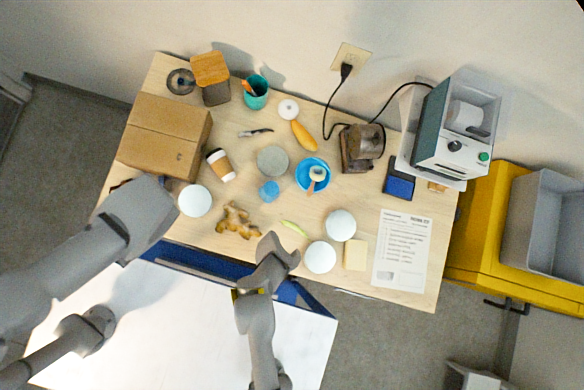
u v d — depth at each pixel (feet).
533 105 2.475
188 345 2.929
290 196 3.296
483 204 3.498
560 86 2.170
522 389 5.600
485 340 6.331
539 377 5.357
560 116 2.496
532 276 3.328
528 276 3.322
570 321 5.136
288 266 2.322
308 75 3.050
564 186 3.267
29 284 1.148
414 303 3.331
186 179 2.906
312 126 3.415
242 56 3.049
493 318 6.407
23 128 5.691
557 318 5.385
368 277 3.301
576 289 3.381
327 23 2.275
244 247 3.178
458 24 1.938
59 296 1.228
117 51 3.698
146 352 2.876
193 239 3.125
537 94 2.334
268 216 3.244
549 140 2.891
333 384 5.859
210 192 3.199
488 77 2.324
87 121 5.851
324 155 3.394
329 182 3.165
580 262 3.072
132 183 1.406
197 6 2.495
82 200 5.680
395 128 3.620
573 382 4.703
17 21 3.586
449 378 6.147
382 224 3.383
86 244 1.308
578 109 2.336
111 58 3.943
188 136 2.881
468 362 6.233
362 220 3.364
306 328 3.081
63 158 5.721
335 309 6.025
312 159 3.236
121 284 2.917
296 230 3.245
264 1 2.236
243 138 3.305
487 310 6.411
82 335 2.429
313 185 3.154
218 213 3.185
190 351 2.925
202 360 2.929
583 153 2.911
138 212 1.387
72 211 5.637
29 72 5.472
